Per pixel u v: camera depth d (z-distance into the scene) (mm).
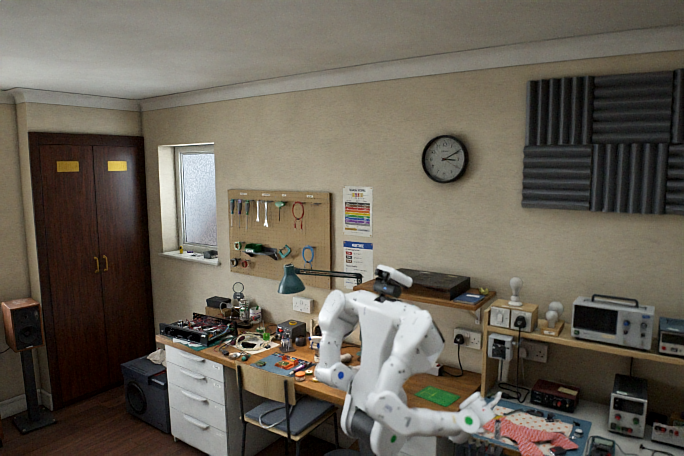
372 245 2796
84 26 1810
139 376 3287
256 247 3219
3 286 3336
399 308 1655
